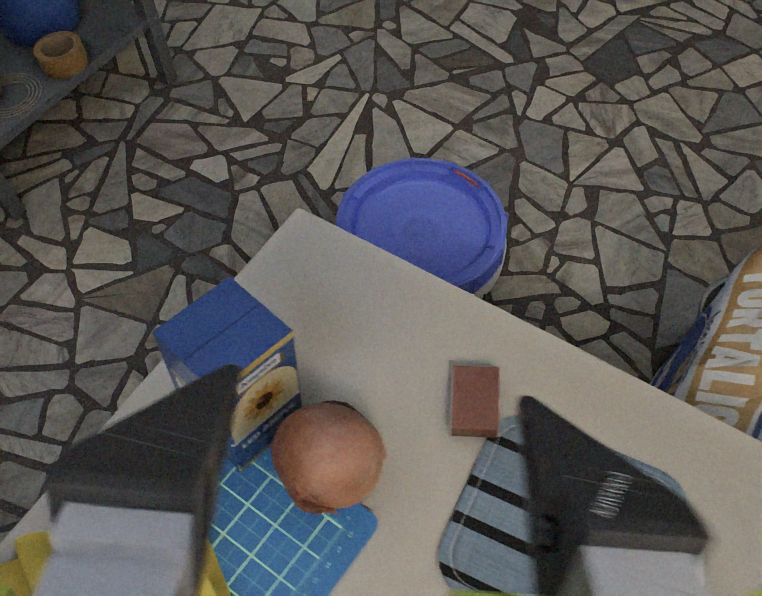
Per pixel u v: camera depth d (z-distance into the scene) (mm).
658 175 1677
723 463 520
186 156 1711
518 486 509
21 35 1590
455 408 526
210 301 455
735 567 482
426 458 524
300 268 612
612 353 1431
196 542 137
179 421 152
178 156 1711
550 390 552
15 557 487
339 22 1971
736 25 1971
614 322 1469
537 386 554
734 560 484
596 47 1916
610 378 557
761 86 1840
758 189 1655
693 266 1541
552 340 575
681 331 1456
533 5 2011
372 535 495
